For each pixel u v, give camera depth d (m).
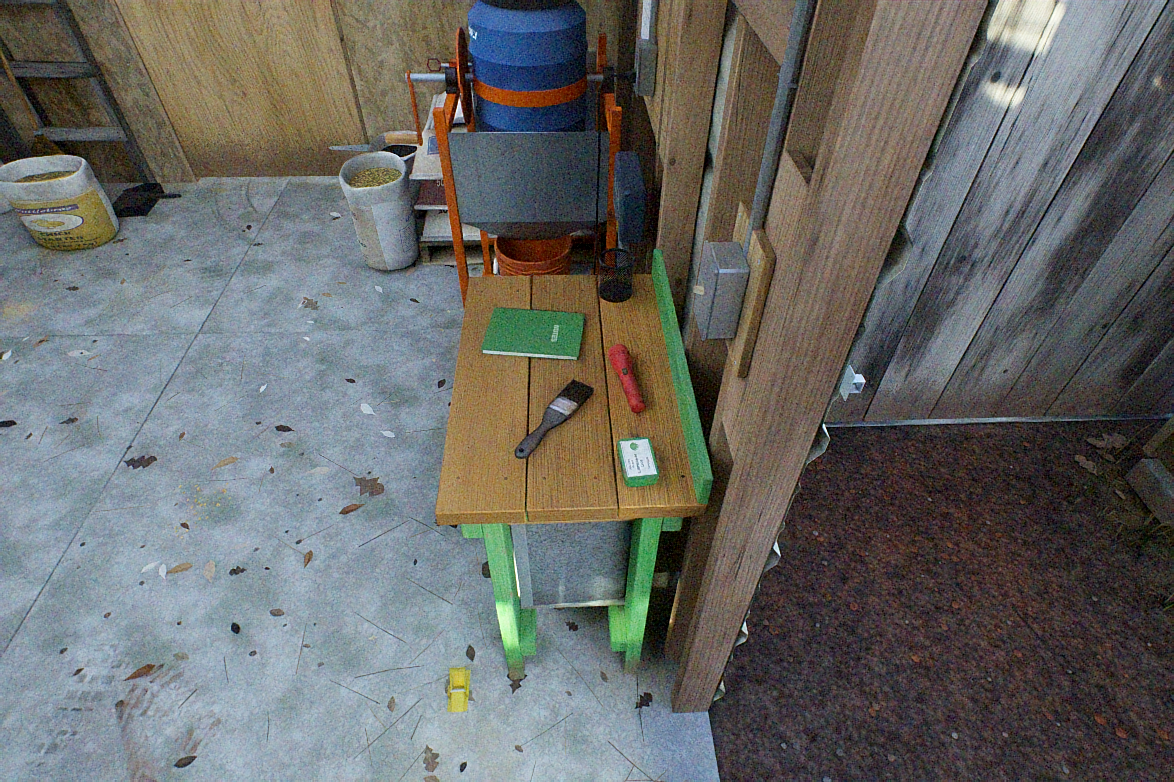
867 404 2.236
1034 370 2.157
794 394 0.825
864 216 0.648
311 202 3.411
